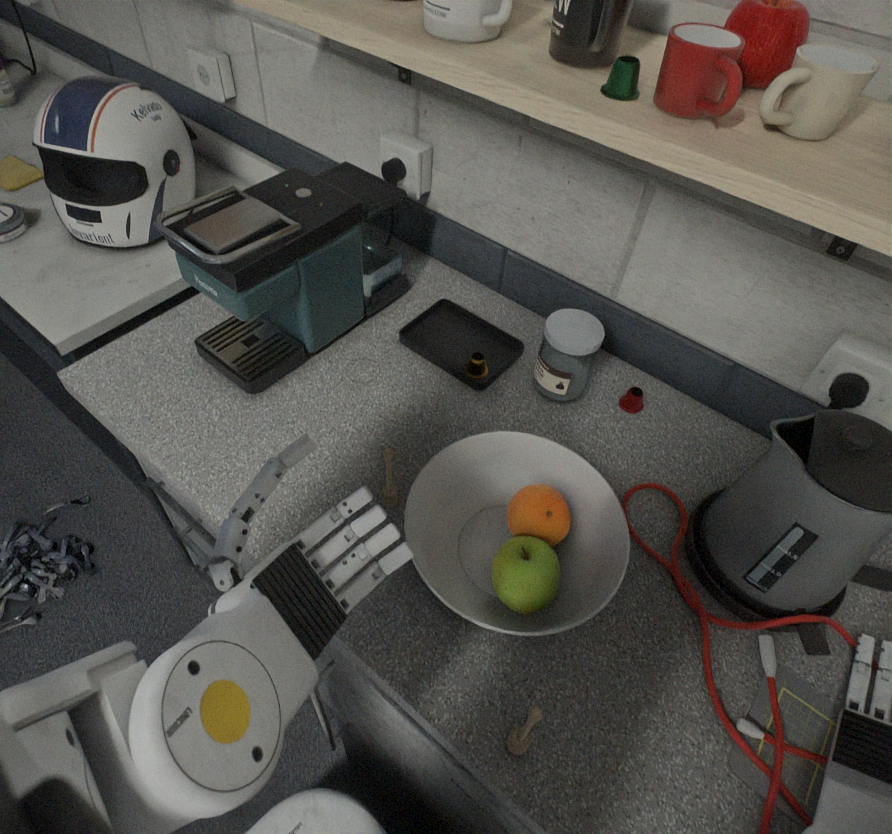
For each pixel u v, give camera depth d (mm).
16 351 1883
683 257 806
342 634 655
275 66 1113
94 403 848
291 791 1314
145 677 292
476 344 967
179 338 943
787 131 510
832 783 489
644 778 581
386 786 1108
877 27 556
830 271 699
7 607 1541
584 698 626
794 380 803
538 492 700
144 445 805
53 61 1642
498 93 567
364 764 1135
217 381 888
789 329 768
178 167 1147
